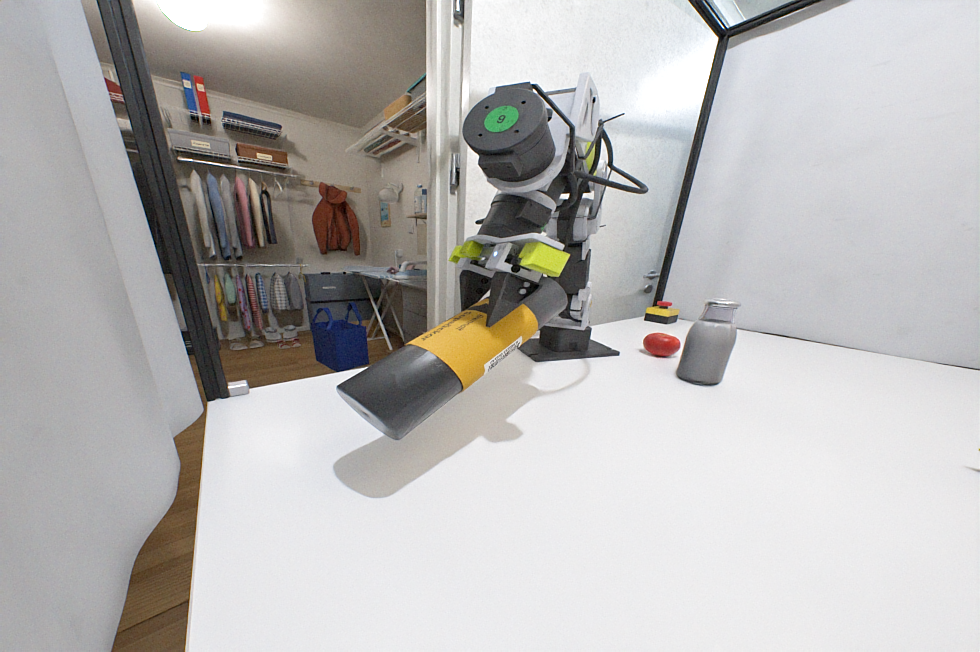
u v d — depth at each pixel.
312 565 0.190
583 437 0.335
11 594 0.082
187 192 2.422
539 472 0.279
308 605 0.169
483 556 0.200
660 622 0.168
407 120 1.959
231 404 0.373
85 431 0.165
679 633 0.163
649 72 0.965
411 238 2.617
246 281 2.572
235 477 0.258
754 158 0.831
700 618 0.170
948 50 0.597
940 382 0.544
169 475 0.234
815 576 0.196
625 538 0.217
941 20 0.597
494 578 0.187
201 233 2.539
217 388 0.382
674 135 1.106
